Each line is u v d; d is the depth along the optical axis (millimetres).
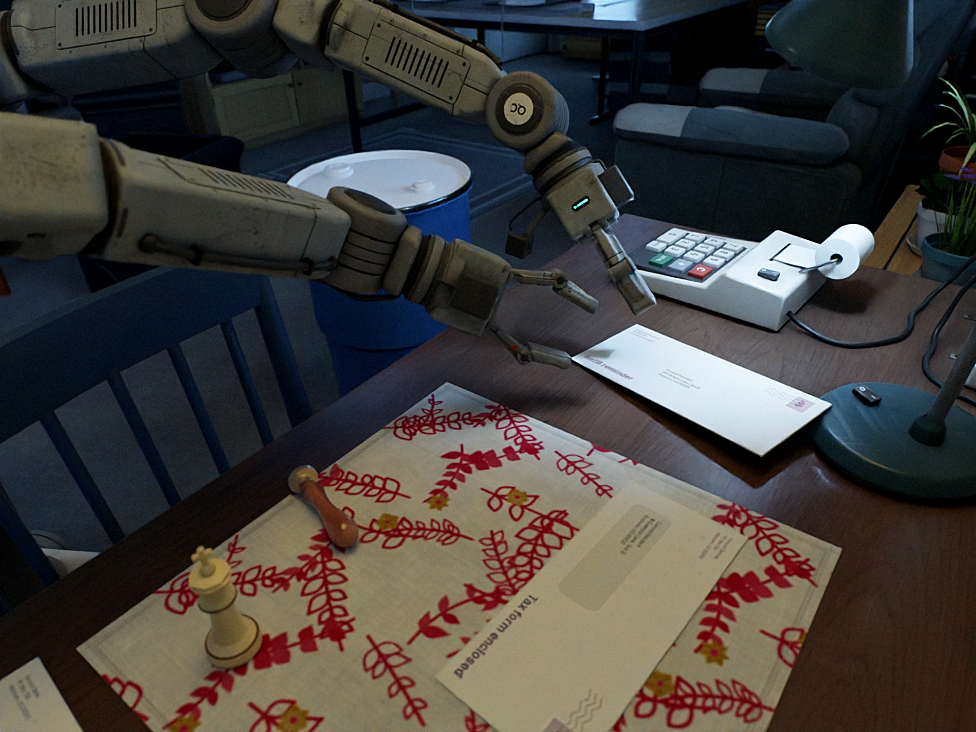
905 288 881
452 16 3184
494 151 4087
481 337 802
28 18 756
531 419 666
